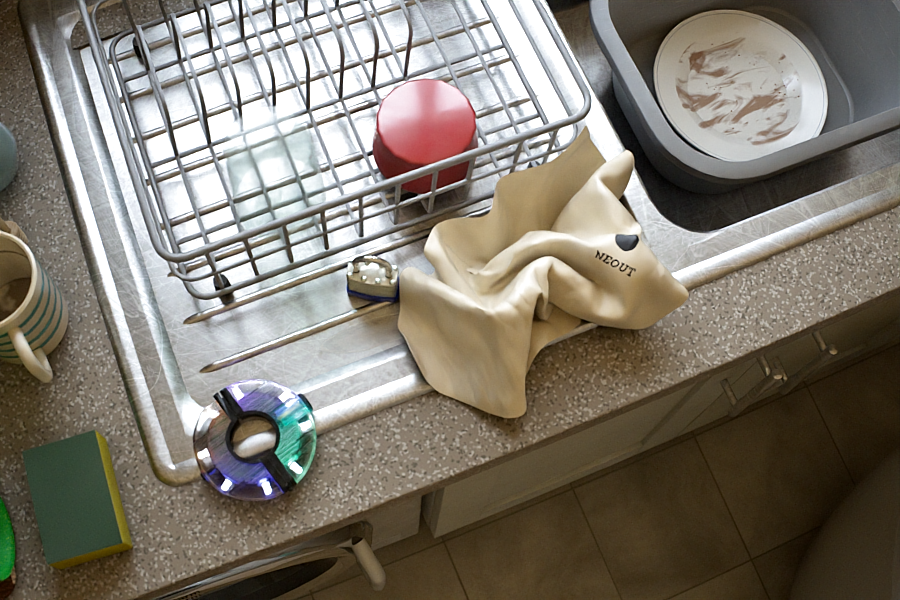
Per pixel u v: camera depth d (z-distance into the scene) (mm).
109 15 968
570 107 952
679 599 1685
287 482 808
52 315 821
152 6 972
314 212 774
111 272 879
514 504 1561
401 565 1688
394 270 856
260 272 891
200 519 816
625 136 1137
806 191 1124
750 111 1144
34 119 928
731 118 1140
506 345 803
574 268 850
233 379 859
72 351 857
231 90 949
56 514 779
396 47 967
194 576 802
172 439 834
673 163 1058
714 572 1701
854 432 1790
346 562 1286
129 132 846
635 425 1364
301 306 882
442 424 850
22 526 807
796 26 1192
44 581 793
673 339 881
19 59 949
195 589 1040
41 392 844
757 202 1117
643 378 869
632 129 1134
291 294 886
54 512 779
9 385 845
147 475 826
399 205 832
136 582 797
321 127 939
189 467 825
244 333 873
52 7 966
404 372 860
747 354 881
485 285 862
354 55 966
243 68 957
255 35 944
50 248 887
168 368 854
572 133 947
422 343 861
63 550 770
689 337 882
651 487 1746
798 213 923
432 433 847
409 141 858
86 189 904
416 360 834
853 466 1769
